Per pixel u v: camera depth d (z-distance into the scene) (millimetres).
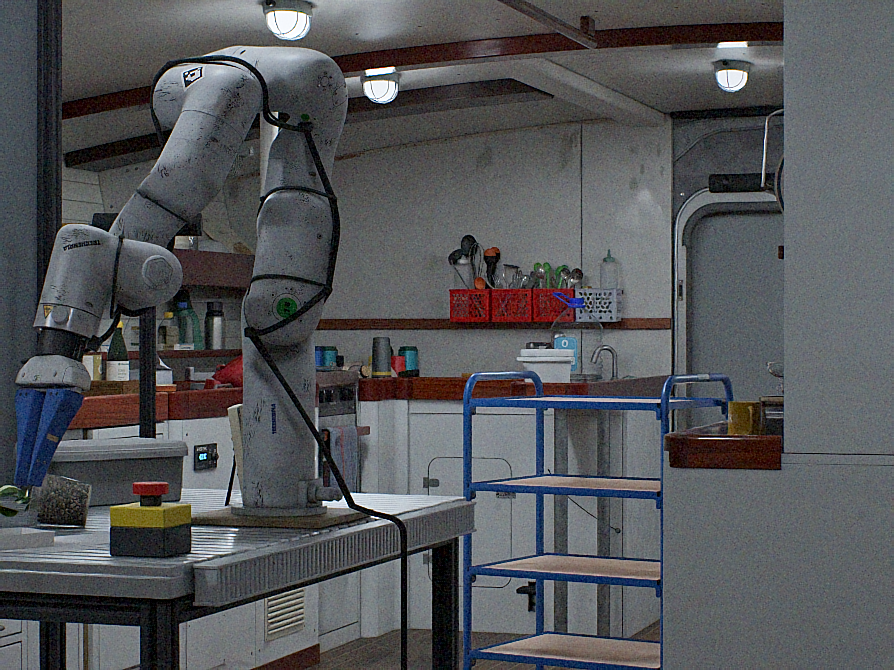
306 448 2668
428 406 7888
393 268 8696
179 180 2509
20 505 2921
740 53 6613
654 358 8341
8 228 3213
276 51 2635
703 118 8298
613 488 5589
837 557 4145
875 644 4122
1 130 3192
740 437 4204
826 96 4148
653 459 8060
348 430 7388
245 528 2590
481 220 8572
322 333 8800
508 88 7073
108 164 7708
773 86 7509
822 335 4153
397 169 8688
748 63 6848
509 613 7795
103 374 7133
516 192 8523
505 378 5880
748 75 6903
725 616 4218
